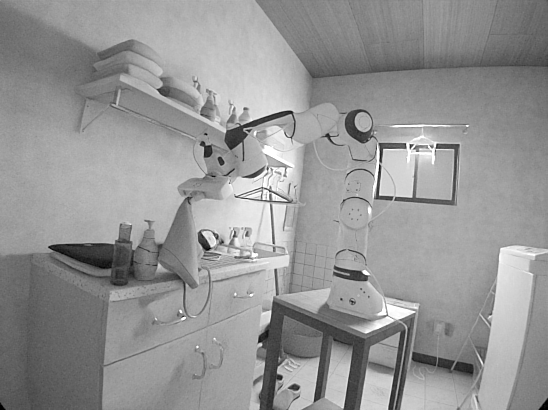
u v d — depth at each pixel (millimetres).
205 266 983
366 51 2290
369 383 1803
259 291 1293
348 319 910
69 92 918
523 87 2038
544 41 1687
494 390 1158
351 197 1017
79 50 929
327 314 939
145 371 748
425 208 2288
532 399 894
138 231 1218
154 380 777
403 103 2459
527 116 2010
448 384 1816
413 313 1045
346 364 2053
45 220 883
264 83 2053
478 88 2195
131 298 704
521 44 1803
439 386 1789
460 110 2244
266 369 1053
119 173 1120
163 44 1250
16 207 802
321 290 1260
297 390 1576
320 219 2671
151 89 958
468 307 2056
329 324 897
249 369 1262
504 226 2014
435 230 2235
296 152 2646
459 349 2041
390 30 1979
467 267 2097
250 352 1259
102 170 1055
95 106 1007
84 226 1005
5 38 716
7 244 781
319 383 1272
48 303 773
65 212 941
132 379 709
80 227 992
